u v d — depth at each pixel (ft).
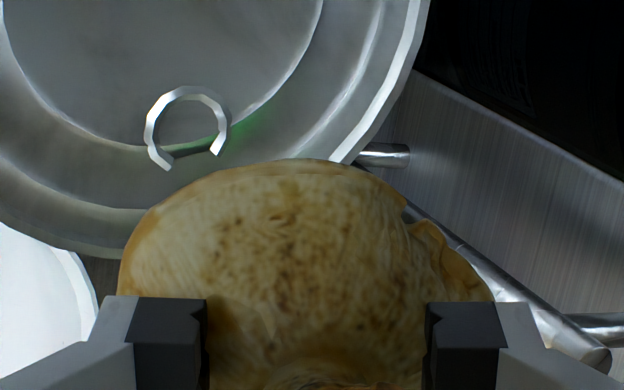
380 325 0.540
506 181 1.193
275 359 0.531
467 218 1.257
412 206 1.120
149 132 0.980
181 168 1.007
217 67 0.990
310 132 1.054
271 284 0.533
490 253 1.216
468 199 1.257
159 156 0.991
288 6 0.998
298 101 1.039
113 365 0.461
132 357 0.472
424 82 1.347
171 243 0.551
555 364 0.460
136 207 1.003
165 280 0.552
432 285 0.568
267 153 1.045
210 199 0.553
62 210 0.975
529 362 0.463
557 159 1.116
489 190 1.221
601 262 1.051
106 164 0.978
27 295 1.458
